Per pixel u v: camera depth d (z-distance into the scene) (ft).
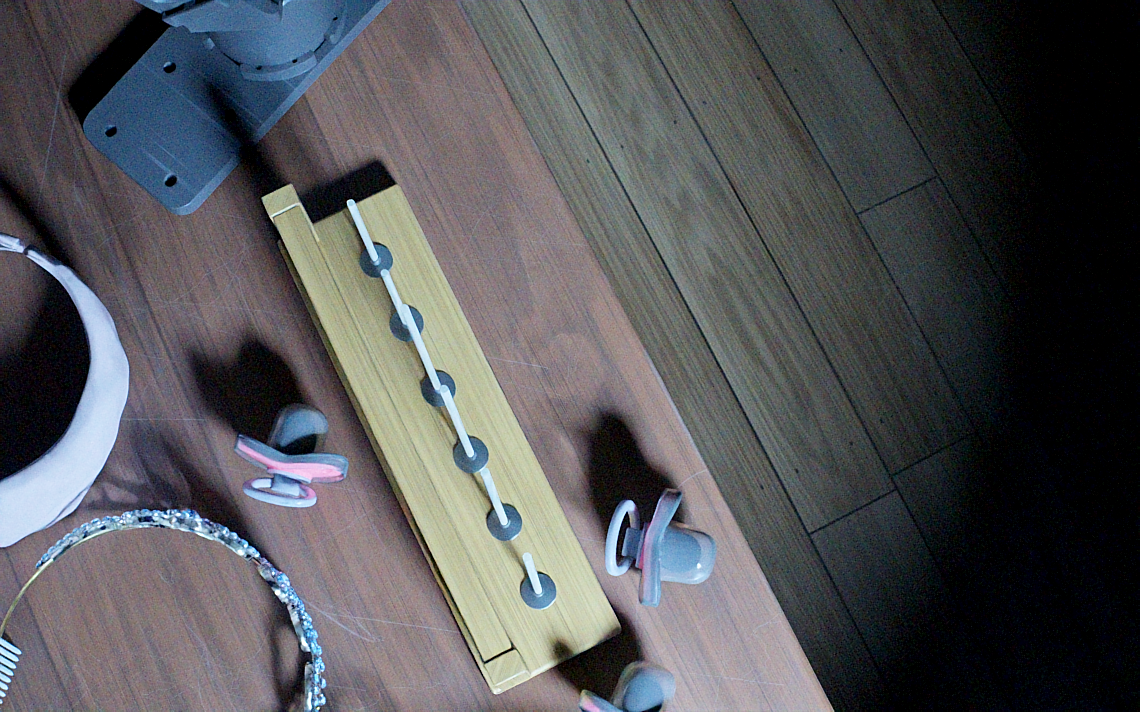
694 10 5.519
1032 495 5.168
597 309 2.164
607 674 2.064
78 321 2.160
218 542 2.098
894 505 5.160
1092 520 5.151
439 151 2.211
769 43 5.493
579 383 2.143
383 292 2.128
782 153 5.408
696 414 5.221
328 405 2.136
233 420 2.132
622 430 2.130
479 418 2.093
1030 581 5.109
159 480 2.115
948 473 5.182
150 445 2.124
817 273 5.320
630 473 2.118
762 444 5.201
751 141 5.417
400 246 2.141
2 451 2.122
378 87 2.231
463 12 2.258
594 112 5.437
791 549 5.131
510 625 2.038
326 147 2.212
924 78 5.470
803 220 5.358
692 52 5.485
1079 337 5.279
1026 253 5.339
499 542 2.059
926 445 5.201
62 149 2.213
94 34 2.251
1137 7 5.539
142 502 2.108
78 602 2.080
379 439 1.923
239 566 2.091
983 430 5.212
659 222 5.355
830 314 5.291
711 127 5.427
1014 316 5.293
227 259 2.178
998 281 5.318
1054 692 5.035
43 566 2.036
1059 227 5.359
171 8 1.897
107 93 2.180
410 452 1.920
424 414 2.094
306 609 2.080
